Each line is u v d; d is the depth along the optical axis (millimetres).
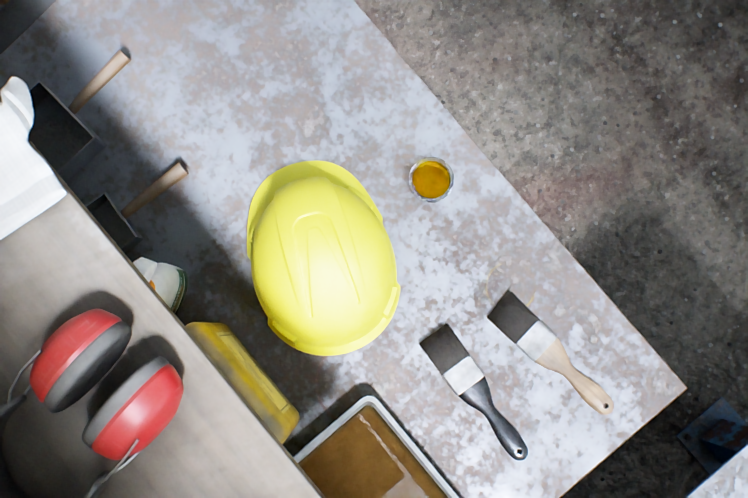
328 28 1461
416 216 1441
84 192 1447
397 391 1424
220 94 1455
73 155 1448
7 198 909
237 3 1464
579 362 1425
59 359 822
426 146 1448
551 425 1419
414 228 1440
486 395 1409
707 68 2313
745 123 2304
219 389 899
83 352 822
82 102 1402
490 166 1445
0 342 904
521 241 1437
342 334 1323
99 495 894
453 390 1410
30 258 909
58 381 823
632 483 2250
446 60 2319
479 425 1420
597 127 2306
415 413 1422
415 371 1426
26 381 901
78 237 910
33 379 837
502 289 1433
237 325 1432
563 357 1411
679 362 2268
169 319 904
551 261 1435
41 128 1451
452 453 1418
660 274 2282
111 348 835
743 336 2271
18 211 908
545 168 2300
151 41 1462
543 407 1421
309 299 1278
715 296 2277
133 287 906
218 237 1441
